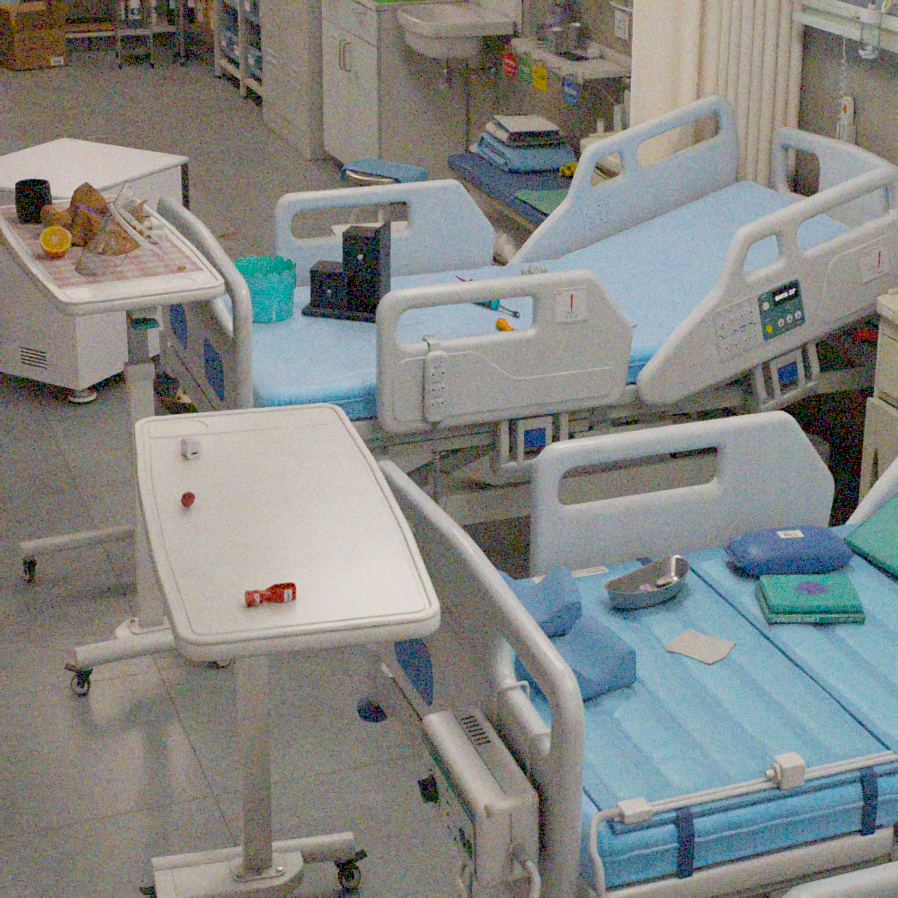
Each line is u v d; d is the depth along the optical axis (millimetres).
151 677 4645
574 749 2715
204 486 3181
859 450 5875
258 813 3649
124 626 4643
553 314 4666
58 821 4052
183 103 11044
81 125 10469
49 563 5243
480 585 2967
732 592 3595
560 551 3714
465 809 2798
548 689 2733
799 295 4916
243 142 10111
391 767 4266
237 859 3715
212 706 4515
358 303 5136
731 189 5762
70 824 4042
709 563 3708
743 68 5863
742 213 5573
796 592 3498
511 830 2777
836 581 3542
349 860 3810
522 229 7422
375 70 8659
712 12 5765
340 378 4659
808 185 6002
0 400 6434
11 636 4839
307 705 4523
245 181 9314
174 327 5119
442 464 4993
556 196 7083
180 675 4655
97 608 4989
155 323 4323
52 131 10322
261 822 3657
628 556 3777
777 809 2949
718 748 3058
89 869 3889
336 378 4659
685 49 5780
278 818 4070
